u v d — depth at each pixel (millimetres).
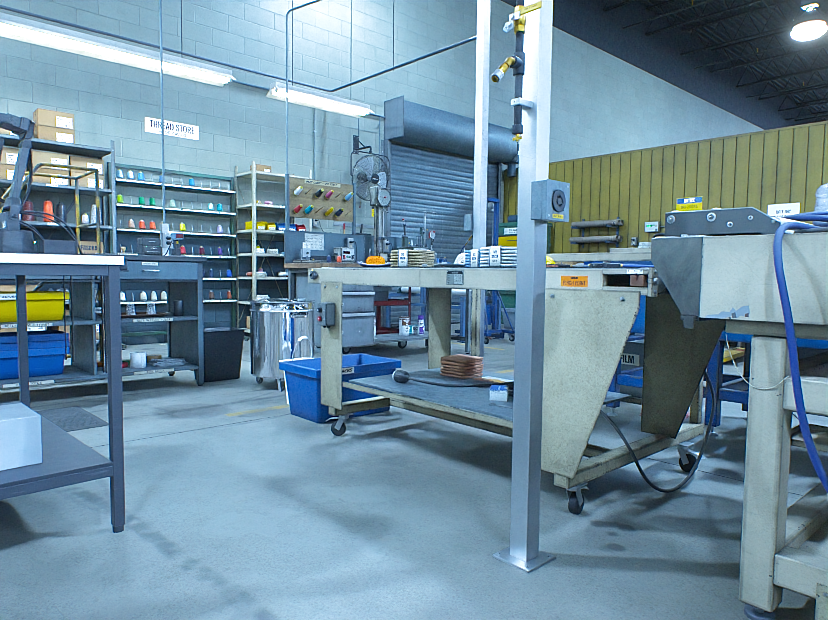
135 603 1491
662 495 2270
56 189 5837
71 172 5887
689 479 2453
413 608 1484
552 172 10033
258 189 7582
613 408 3559
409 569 1679
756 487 1427
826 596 1325
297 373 3334
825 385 1317
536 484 1724
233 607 1479
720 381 3116
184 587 1569
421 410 3006
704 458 2494
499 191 10582
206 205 7143
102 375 3876
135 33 6504
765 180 7691
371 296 5336
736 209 1483
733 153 7958
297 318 4153
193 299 4351
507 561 1718
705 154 8220
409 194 9243
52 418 3292
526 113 1653
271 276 7775
